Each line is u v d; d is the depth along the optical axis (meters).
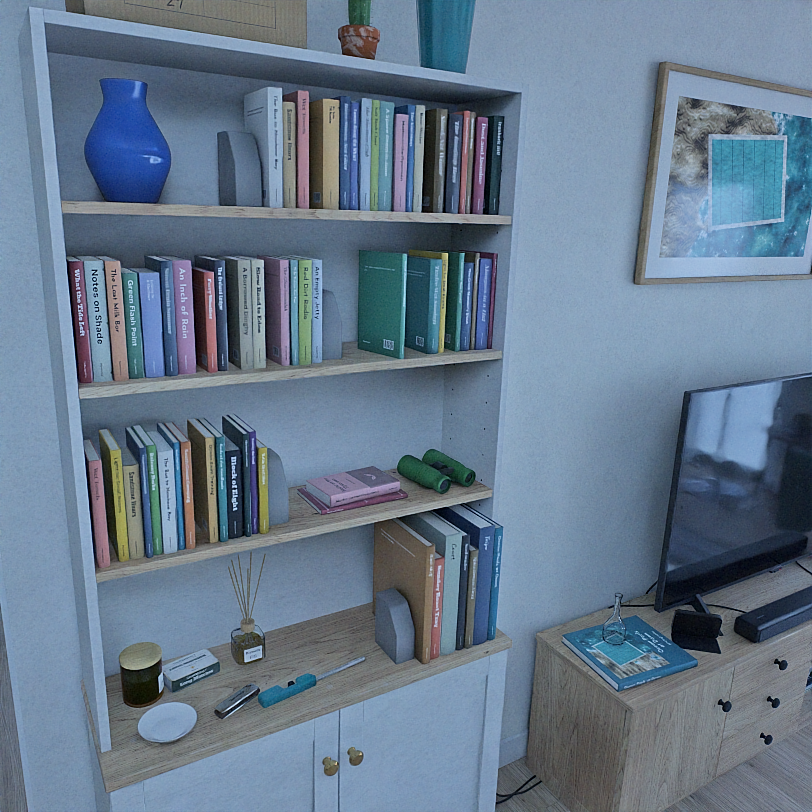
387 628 1.596
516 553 2.120
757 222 2.287
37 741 1.502
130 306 1.174
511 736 2.313
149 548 1.274
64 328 1.096
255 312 1.286
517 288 1.876
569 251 1.938
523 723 2.334
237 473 1.335
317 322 1.356
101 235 1.297
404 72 1.283
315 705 1.444
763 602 2.401
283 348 1.334
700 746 2.117
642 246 2.041
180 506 1.290
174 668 1.497
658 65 1.941
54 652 1.475
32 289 1.292
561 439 2.101
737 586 2.501
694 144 2.051
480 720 1.722
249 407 1.528
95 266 1.131
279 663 1.573
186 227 1.371
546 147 1.813
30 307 1.298
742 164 2.181
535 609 2.226
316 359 1.374
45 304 1.279
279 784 1.449
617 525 2.336
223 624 1.624
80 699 1.529
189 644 1.592
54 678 1.488
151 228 1.338
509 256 1.511
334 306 1.414
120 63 1.246
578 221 1.929
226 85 1.345
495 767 1.783
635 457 2.299
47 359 1.333
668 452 2.382
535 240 1.868
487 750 1.750
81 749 1.558
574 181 1.888
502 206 1.513
